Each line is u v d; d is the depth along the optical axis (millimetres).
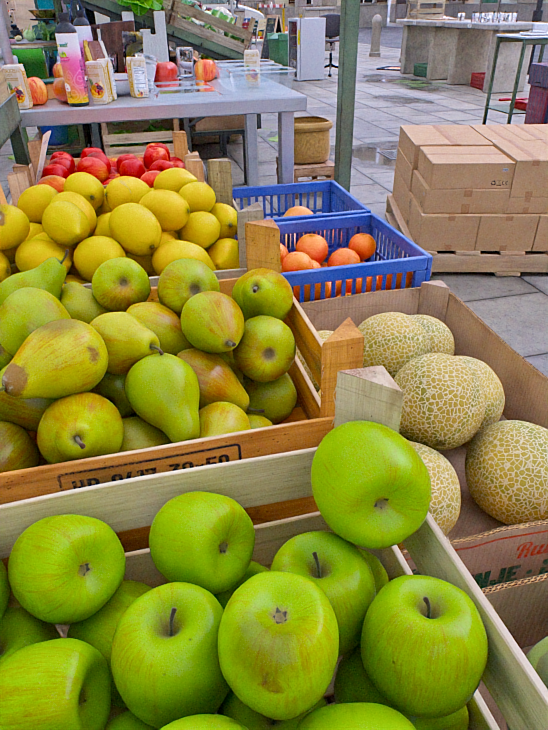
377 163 4408
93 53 1607
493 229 2472
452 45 8162
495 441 735
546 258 2521
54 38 4073
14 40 3865
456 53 8125
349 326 434
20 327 496
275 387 594
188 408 474
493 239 2496
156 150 1356
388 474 321
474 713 335
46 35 4017
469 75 8332
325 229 1376
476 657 281
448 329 1019
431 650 277
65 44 1416
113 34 1811
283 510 487
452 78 8297
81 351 446
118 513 403
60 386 444
